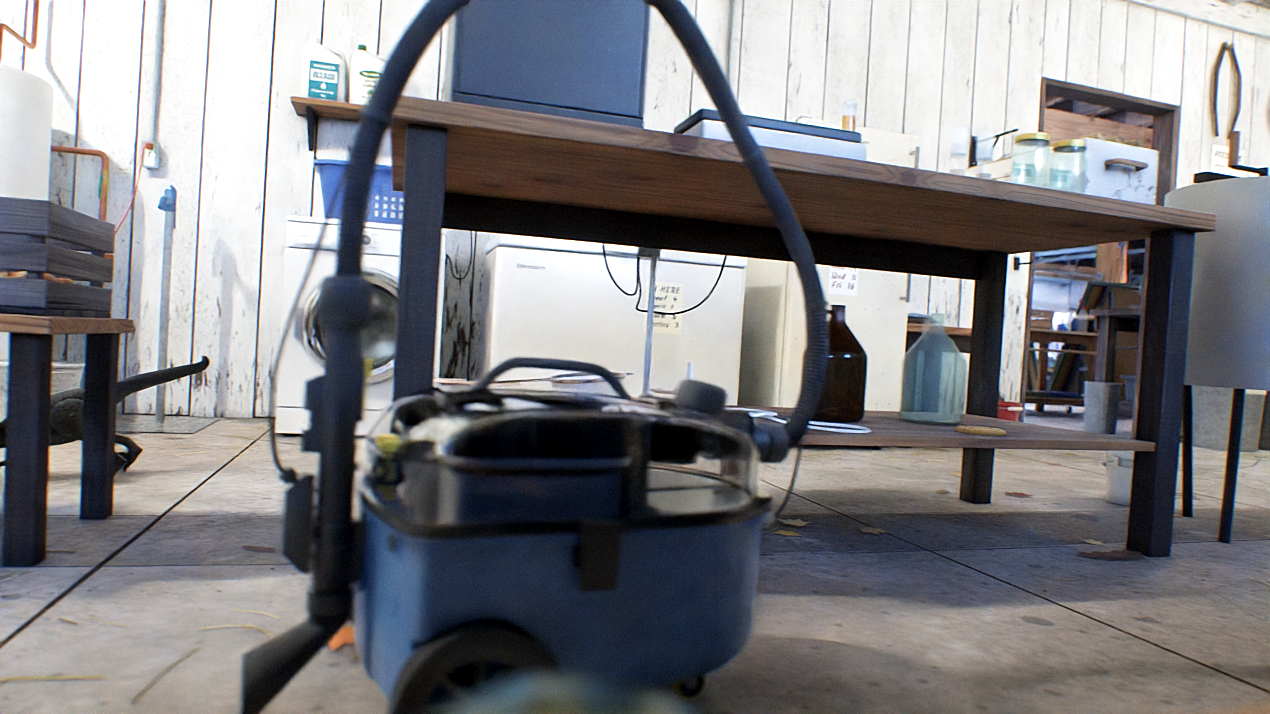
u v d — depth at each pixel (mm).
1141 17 4922
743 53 4153
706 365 3479
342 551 865
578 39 1456
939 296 4566
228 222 3483
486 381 942
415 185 1375
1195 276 2238
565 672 806
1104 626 1370
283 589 1312
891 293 3709
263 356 3549
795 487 2616
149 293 3403
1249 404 4743
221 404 3504
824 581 1556
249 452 2635
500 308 3212
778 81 4218
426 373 1393
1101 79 4846
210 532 1630
